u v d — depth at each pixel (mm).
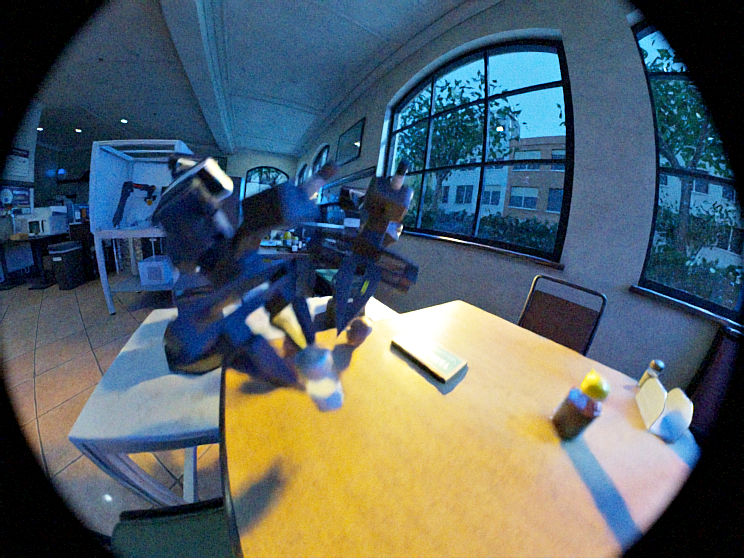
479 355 332
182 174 154
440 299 1355
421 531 73
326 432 164
